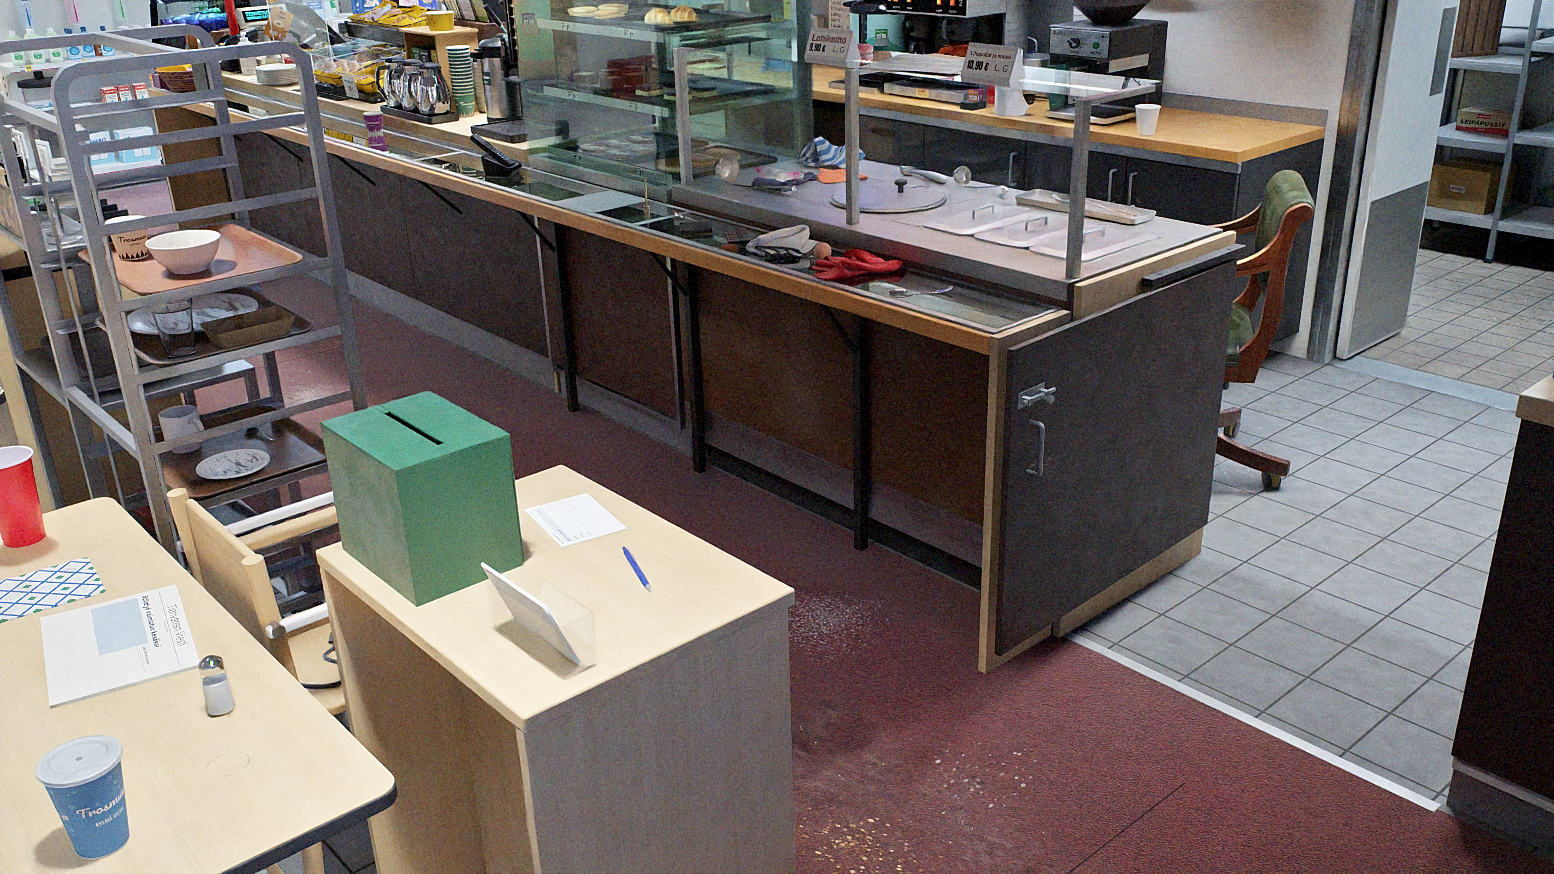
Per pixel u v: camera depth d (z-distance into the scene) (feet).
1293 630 10.961
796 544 12.581
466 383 16.780
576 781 5.397
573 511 6.703
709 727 5.843
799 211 12.066
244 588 6.926
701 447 14.006
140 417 8.116
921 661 10.691
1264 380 16.119
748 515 13.168
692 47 12.769
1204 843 8.643
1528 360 16.493
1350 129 15.466
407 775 7.063
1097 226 11.219
